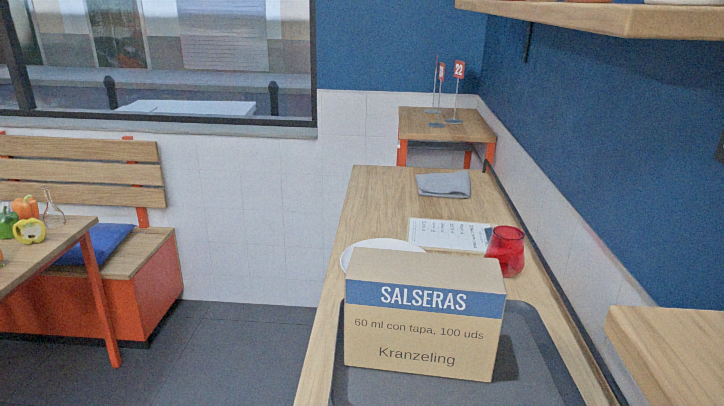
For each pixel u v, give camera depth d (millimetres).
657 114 646
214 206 2280
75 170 2192
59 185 2232
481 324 632
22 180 2296
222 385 1977
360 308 649
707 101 545
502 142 1510
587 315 834
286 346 2205
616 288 736
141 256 2078
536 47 1201
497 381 677
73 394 1917
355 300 645
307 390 698
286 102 7719
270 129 2161
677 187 594
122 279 1944
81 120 2240
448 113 1877
